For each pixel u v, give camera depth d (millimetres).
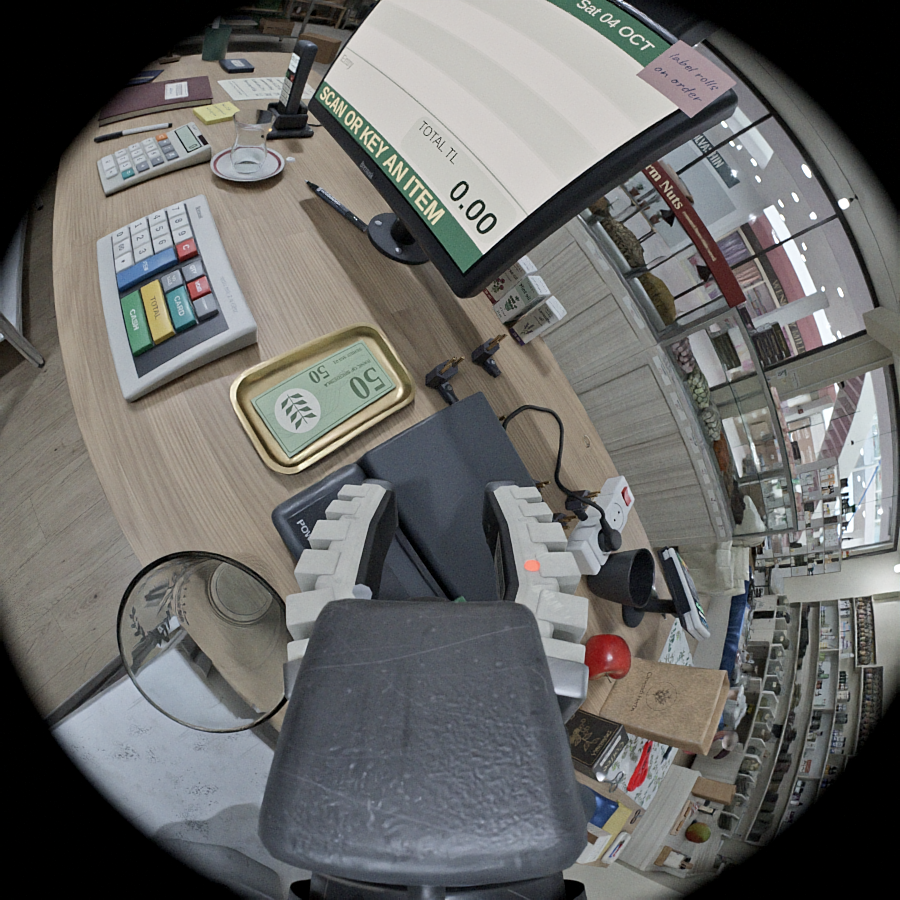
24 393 457
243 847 105
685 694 328
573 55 106
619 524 454
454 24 116
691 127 105
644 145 128
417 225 246
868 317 1552
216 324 222
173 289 199
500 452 246
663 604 443
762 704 2256
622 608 479
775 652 2779
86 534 579
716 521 1383
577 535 429
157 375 193
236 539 225
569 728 301
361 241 364
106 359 176
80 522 573
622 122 125
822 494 2823
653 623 535
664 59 79
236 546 223
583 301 1394
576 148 151
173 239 202
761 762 1691
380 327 351
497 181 192
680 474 1441
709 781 562
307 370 288
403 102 181
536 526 95
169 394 212
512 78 136
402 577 189
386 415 314
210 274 222
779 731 1866
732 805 1384
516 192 190
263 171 294
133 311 176
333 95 199
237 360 255
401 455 200
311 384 288
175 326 198
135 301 177
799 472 3037
